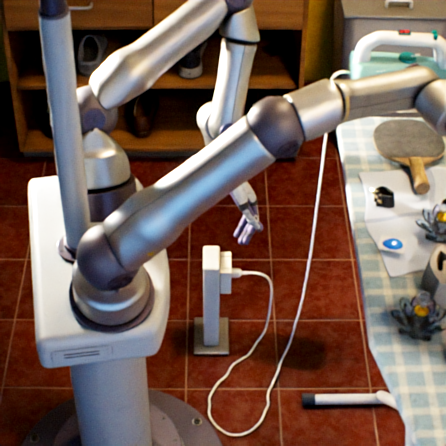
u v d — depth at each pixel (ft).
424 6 10.463
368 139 7.051
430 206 6.515
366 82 5.267
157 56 6.549
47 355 5.986
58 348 5.961
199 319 9.639
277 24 10.162
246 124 5.157
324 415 8.831
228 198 11.024
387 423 8.759
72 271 5.884
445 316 5.791
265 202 10.976
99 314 5.844
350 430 8.707
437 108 5.299
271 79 10.884
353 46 10.581
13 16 10.080
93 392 7.125
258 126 5.100
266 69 11.031
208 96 12.037
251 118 5.144
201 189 5.265
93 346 6.000
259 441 8.624
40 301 6.170
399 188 6.649
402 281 6.006
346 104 5.212
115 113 6.637
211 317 9.119
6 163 11.480
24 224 10.701
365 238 6.288
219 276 8.791
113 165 6.653
